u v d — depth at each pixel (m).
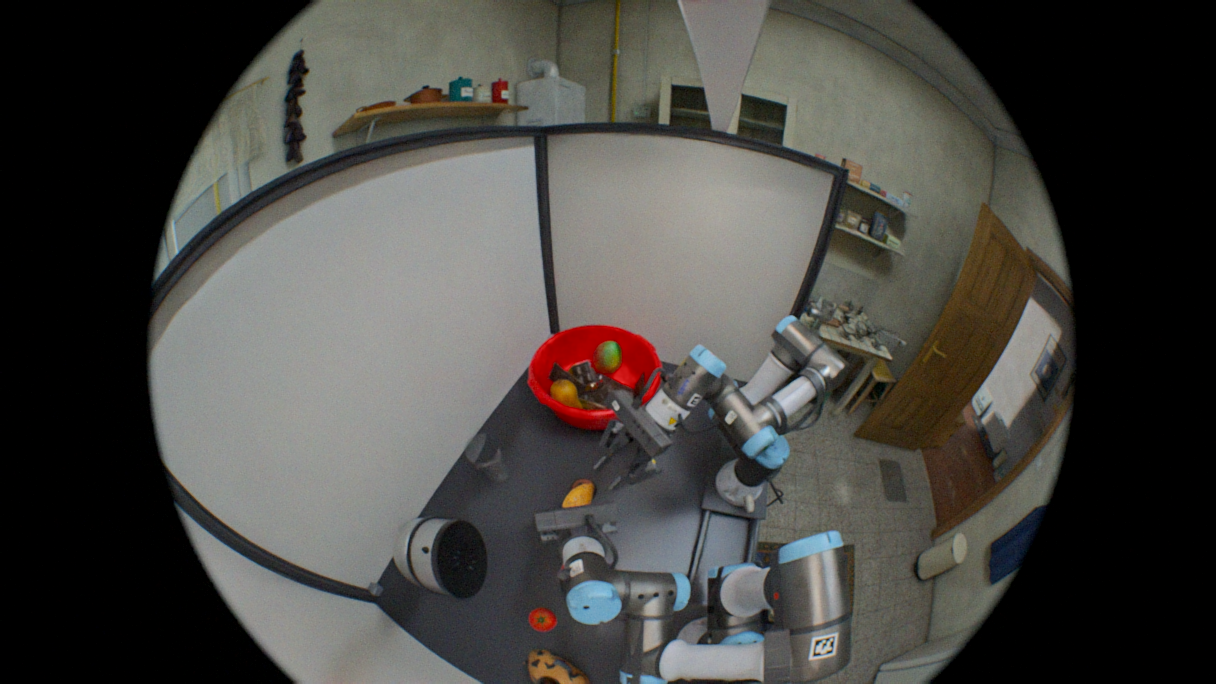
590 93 1.467
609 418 0.748
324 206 0.230
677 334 0.954
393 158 0.311
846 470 1.481
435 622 0.340
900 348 1.742
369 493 0.401
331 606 0.170
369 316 0.379
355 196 0.277
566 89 1.195
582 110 1.448
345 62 0.258
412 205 0.396
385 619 0.282
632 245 0.807
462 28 0.577
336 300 0.306
